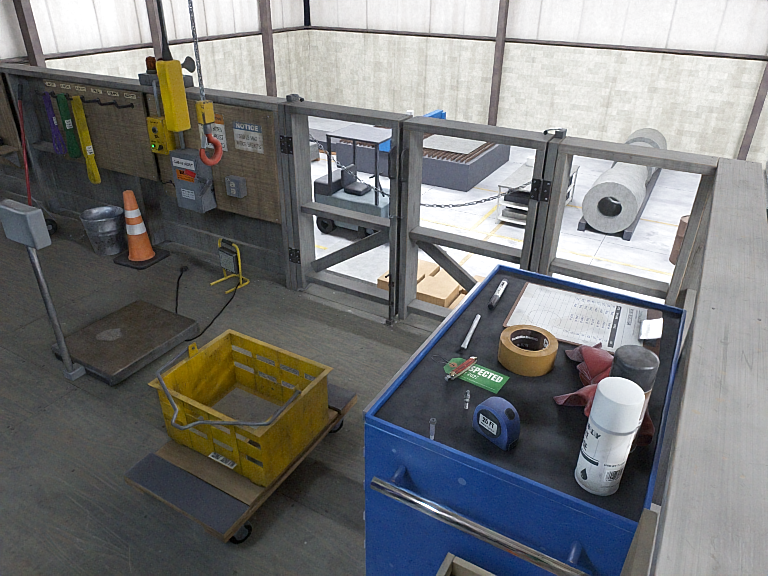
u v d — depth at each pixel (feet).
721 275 4.020
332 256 10.335
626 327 4.046
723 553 2.064
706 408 2.769
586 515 2.672
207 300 10.482
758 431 2.629
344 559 5.866
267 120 9.316
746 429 2.640
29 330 9.535
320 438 6.818
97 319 9.865
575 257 36.224
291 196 9.844
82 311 10.091
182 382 6.627
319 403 6.573
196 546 5.975
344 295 10.702
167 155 10.925
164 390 6.066
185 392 6.715
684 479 2.373
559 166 7.295
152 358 8.673
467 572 3.131
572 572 2.615
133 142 11.275
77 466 6.920
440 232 8.977
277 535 6.109
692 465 2.442
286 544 6.013
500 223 41.045
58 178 14.029
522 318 4.137
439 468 3.050
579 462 2.787
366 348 9.196
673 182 49.861
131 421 7.633
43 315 9.958
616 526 2.611
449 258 9.102
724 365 3.080
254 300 10.501
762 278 3.987
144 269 11.546
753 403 2.804
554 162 7.306
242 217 11.261
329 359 8.922
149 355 8.604
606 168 53.247
